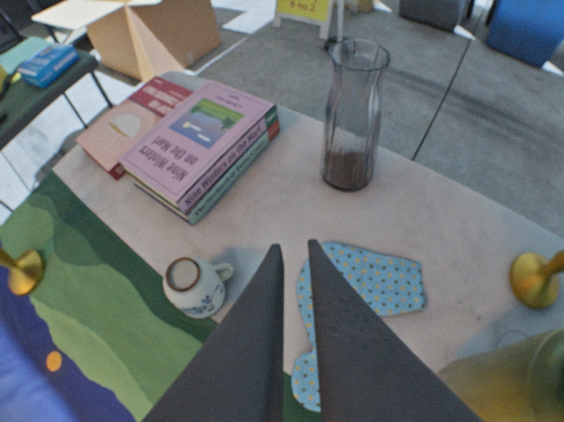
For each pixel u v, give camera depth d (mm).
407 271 384
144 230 458
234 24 2289
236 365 66
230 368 65
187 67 1998
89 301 400
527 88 1666
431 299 367
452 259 392
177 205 410
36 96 783
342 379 58
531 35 1637
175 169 437
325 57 1912
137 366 349
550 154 1368
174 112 507
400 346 64
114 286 411
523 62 1829
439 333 343
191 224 450
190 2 1720
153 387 335
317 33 2096
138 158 457
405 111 1591
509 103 1592
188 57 1956
